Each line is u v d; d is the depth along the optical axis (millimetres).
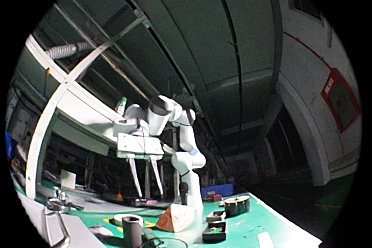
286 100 1950
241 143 7253
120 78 2474
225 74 2609
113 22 1188
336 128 477
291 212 709
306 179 1404
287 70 1683
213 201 704
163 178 1329
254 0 775
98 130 398
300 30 559
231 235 165
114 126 303
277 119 3280
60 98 231
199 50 2045
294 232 54
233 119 4551
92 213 237
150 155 308
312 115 1217
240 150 8830
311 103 1168
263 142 5172
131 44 1752
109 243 102
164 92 3104
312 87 1009
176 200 611
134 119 354
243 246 102
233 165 8603
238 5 1010
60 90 226
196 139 1589
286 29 910
